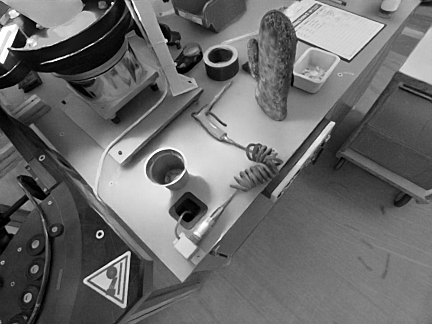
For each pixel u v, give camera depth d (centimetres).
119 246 42.6
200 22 74.1
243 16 83.0
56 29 47.2
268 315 109.4
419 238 115.5
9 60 42.3
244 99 65.8
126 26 46.3
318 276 114.0
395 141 94.9
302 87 63.7
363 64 66.2
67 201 49.5
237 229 69.9
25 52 39.4
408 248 114.2
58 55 40.5
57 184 52.2
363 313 104.9
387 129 96.7
